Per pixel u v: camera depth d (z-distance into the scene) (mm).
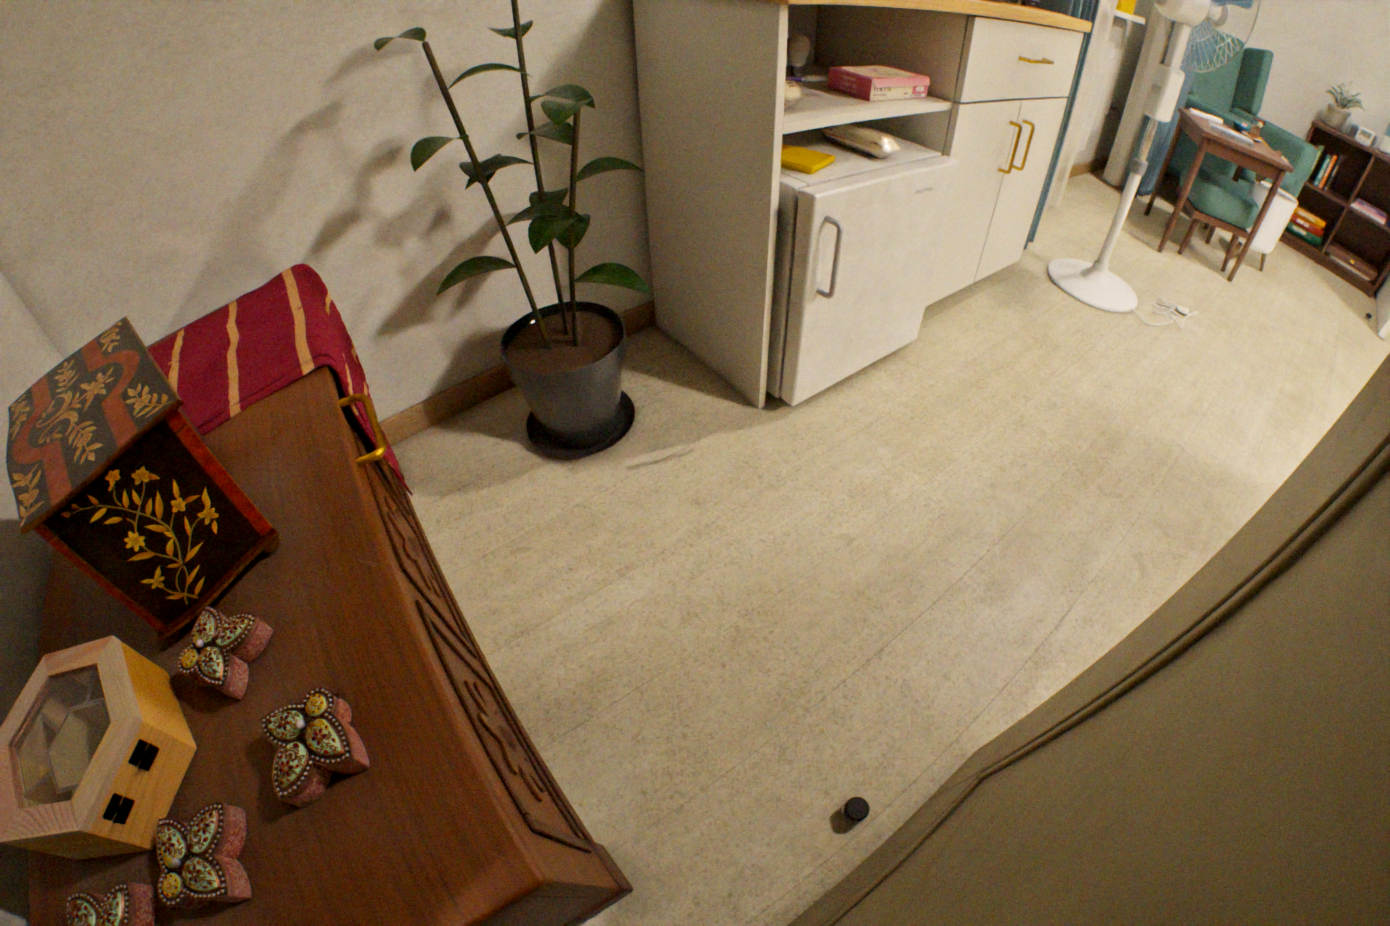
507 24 838
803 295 1052
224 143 663
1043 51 1079
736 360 1281
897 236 1110
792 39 1052
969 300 1644
